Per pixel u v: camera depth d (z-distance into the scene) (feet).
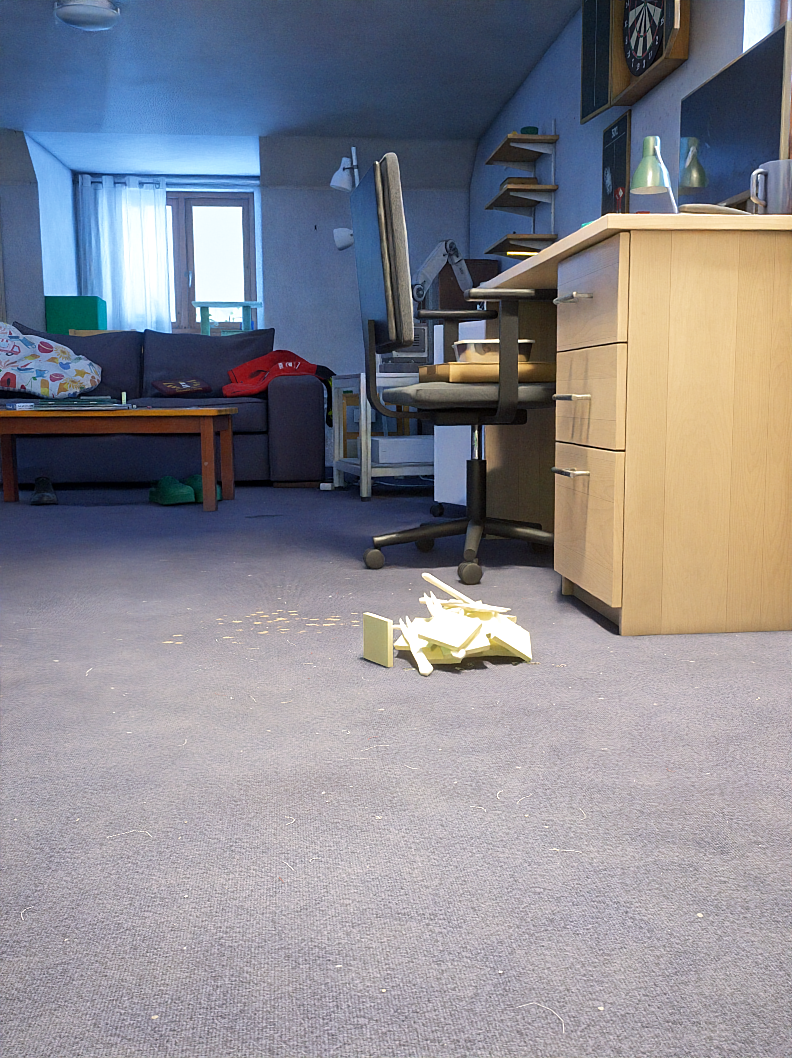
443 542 9.906
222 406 15.672
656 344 5.821
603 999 2.419
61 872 3.087
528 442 10.006
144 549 9.611
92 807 3.573
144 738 4.288
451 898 2.906
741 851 3.191
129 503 13.791
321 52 15.796
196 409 12.544
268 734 4.324
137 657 5.623
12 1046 2.265
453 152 21.544
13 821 3.462
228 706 4.720
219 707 4.706
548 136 15.204
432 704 4.724
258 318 26.301
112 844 3.276
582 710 4.617
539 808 3.530
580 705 4.691
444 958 2.598
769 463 5.986
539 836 3.307
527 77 17.078
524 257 16.890
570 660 5.484
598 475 6.201
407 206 22.346
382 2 13.816
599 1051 2.229
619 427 5.863
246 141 21.369
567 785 3.735
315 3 13.833
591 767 3.913
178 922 2.787
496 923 2.767
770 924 2.754
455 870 3.076
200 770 3.915
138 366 17.515
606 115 13.037
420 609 6.818
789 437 5.979
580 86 14.123
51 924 2.784
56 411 12.546
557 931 2.724
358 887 2.975
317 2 13.798
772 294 5.857
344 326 22.530
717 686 4.979
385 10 14.102
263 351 17.552
